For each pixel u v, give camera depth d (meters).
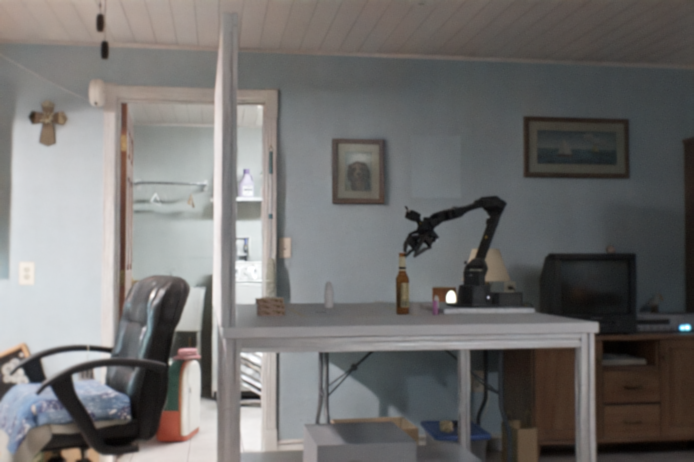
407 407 4.741
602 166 4.961
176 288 3.209
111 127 4.533
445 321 2.720
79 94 4.528
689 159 4.984
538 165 4.900
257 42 4.542
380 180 4.744
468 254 4.830
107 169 4.521
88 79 4.538
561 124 4.931
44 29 4.286
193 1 3.820
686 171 5.015
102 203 4.524
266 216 4.644
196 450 4.809
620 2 3.831
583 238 4.942
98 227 4.516
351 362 4.701
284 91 4.701
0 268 4.431
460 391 3.899
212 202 7.306
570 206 4.937
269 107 4.662
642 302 4.984
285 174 4.684
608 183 4.980
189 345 7.130
